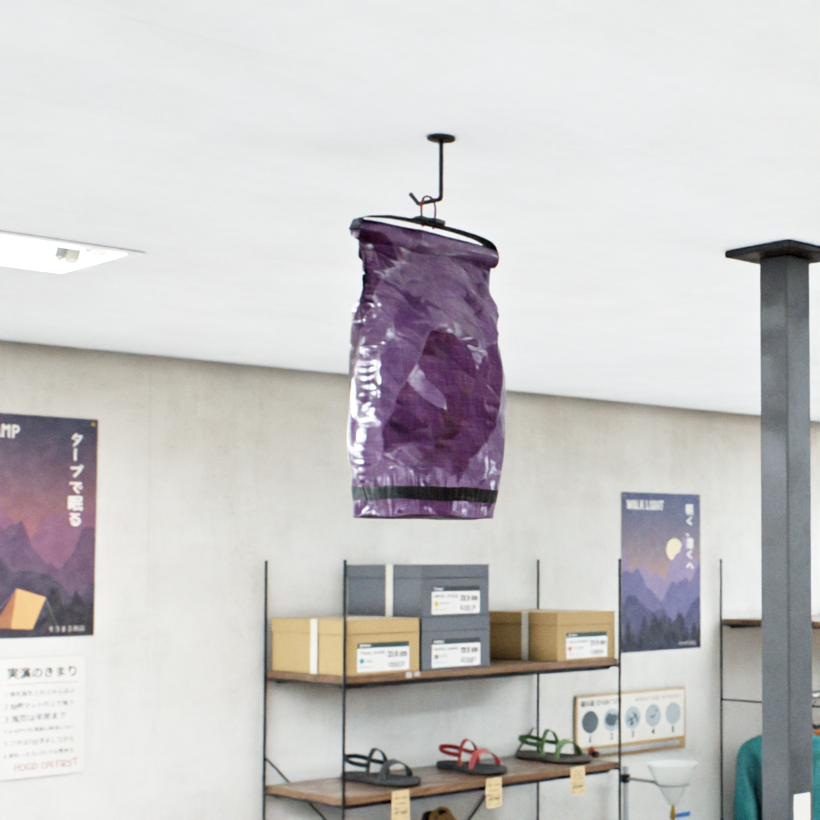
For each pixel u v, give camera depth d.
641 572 4.990
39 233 2.394
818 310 3.165
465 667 4.015
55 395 3.615
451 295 1.846
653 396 4.799
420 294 1.812
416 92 1.685
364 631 3.790
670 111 1.760
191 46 1.532
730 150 1.929
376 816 4.225
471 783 4.012
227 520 3.927
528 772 4.173
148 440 3.779
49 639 3.586
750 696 5.358
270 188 2.113
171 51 1.546
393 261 1.815
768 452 2.526
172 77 1.629
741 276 2.783
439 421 1.773
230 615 3.925
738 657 5.320
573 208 2.241
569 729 4.746
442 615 3.969
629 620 4.944
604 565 4.875
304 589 4.084
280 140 1.874
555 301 3.041
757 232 2.411
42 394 3.593
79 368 3.659
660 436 5.077
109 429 3.708
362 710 4.203
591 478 4.847
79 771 3.624
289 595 4.050
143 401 3.773
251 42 1.521
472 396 1.811
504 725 4.561
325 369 4.092
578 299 3.019
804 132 1.849
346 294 2.950
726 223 2.345
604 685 4.858
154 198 2.168
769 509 2.521
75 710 3.623
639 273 2.749
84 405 3.665
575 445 4.802
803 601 2.516
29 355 3.574
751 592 5.380
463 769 4.185
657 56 1.568
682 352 3.792
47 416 3.598
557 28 1.485
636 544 4.978
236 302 3.035
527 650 4.325
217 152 1.927
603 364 4.015
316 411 4.128
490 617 4.437
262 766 3.977
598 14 1.447
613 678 4.888
